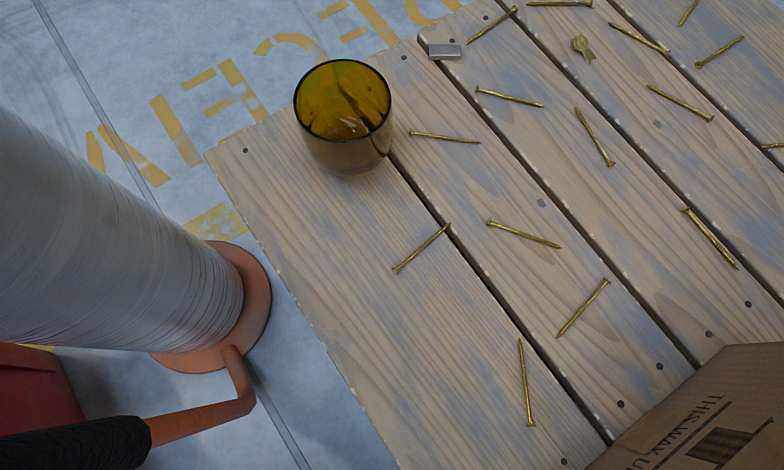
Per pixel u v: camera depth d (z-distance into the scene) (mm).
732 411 291
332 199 418
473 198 421
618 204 421
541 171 430
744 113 452
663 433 319
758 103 456
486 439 359
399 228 411
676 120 449
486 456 356
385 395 368
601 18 485
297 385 484
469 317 388
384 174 426
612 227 415
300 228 409
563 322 388
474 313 389
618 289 397
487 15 484
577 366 377
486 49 471
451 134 441
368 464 462
